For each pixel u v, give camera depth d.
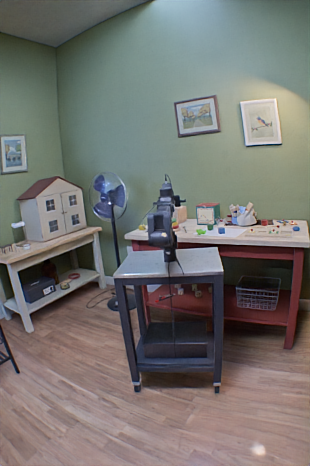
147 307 1.985
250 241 1.418
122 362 1.572
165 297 2.000
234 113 1.816
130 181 2.432
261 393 1.141
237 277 2.104
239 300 1.802
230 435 0.921
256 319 1.543
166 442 0.935
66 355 1.661
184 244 1.684
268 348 1.503
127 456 0.870
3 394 1.224
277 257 1.392
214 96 1.830
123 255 2.679
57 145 2.756
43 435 0.968
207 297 1.936
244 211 1.698
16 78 2.180
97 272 2.742
